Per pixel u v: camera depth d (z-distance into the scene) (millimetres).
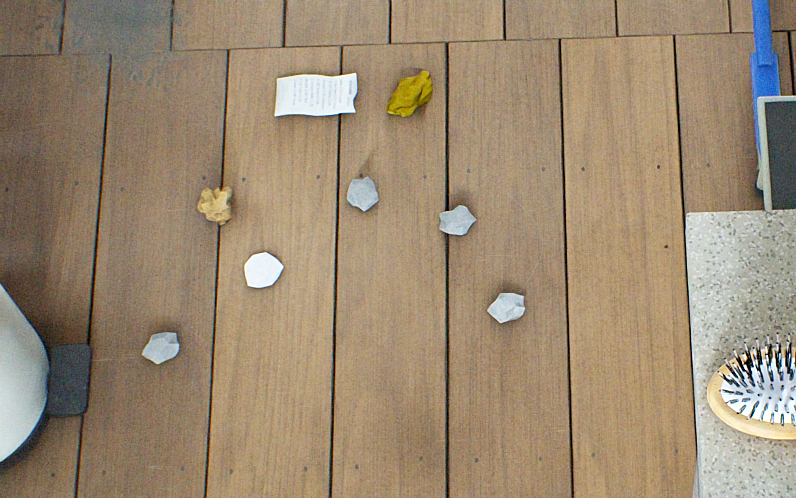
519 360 2402
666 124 2535
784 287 1456
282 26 2599
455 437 2362
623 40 2587
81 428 2373
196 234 2474
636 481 2338
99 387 2391
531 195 2494
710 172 2506
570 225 2477
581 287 2442
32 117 2544
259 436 2364
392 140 2527
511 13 2604
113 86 2562
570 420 2380
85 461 2352
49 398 2338
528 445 2357
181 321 2426
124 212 2487
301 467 2347
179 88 2560
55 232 2477
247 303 2435
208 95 2556
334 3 2612
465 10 2606
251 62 2576
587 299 2435
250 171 2510
